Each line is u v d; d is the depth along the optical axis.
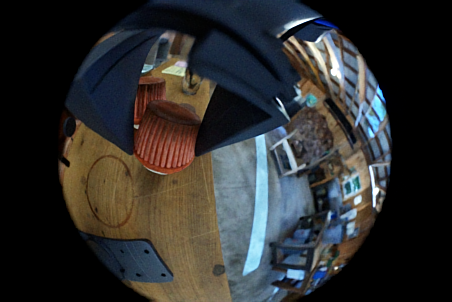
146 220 0.070
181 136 0.071
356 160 1.011
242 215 0.993
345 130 1.309
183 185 0.115
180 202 0.102
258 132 0.058
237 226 0.895
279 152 1.845
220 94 0.070
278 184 1.536
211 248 0.083
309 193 2.035
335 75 0.967
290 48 1.308
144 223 0.066
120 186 0.069
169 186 0.106
